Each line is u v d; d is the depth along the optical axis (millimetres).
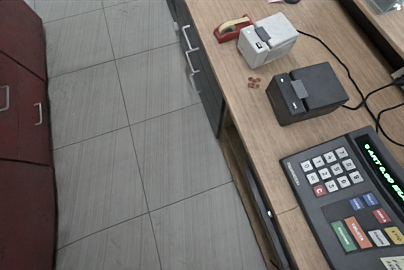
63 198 1556
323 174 702
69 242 1457
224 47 964
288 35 836
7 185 1177
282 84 751
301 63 931
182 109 1819
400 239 625
